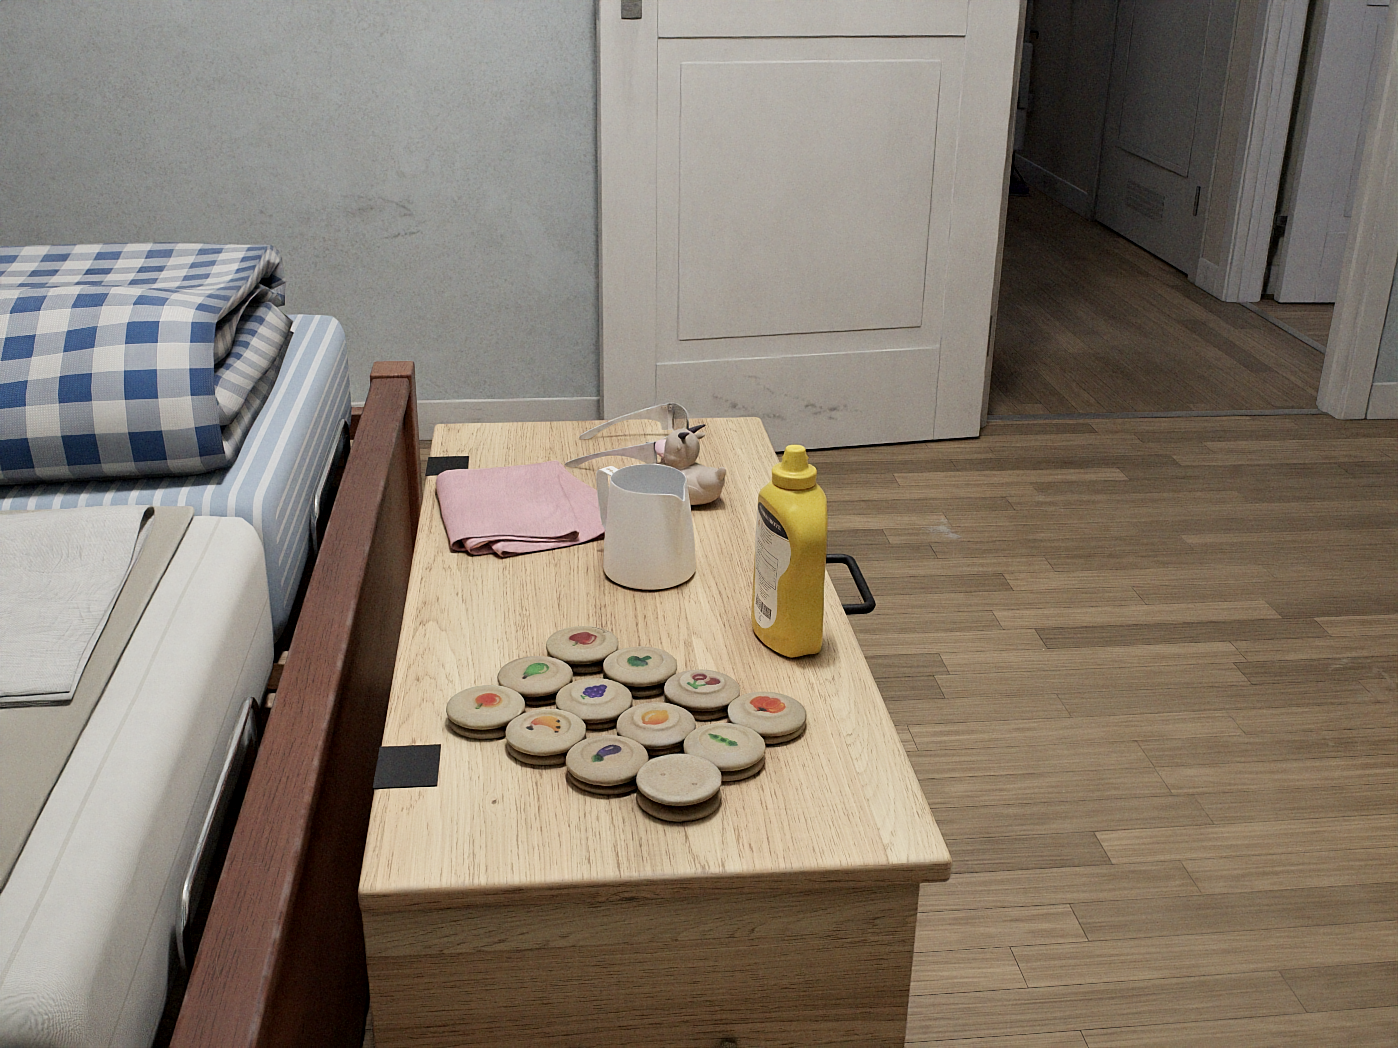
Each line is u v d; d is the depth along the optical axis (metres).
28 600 1.175
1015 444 3.217
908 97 2.895
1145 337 4.007
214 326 1.463
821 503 1.307
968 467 3.085
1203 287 4.493
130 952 0.919
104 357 1.424
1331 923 1.730
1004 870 1.820
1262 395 3.561
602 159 2.794
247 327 1.777
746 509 1.663
